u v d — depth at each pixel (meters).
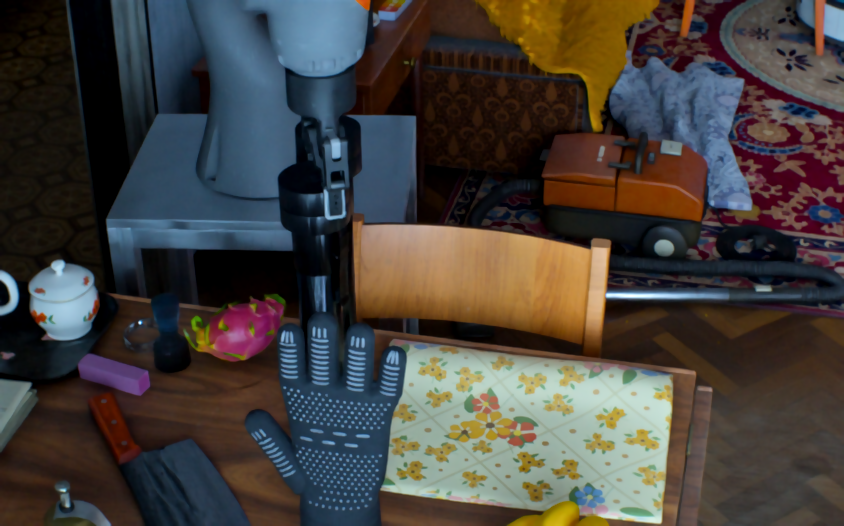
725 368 3.057
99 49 2.956
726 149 3.800
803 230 3.554
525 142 3.675
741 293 3.239
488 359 1.789
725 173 3.732
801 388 2.986
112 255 2.179
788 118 4.122
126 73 2.982
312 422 1.375
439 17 3.575
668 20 4.791
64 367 1.818
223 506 1.580
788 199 3.695
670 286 3.334
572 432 1.691
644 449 1.659
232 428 1.712
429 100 3.679
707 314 3.240
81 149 4.013
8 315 1.925
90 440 1.691
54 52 4.647
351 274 1.725
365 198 2.188
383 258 1.974
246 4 1.370
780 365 3.061
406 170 2.265
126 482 1.624
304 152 1.616
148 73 2.967
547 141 3.657
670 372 1.798
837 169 3.841
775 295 3.237
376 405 1.347
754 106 4.193
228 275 3.358
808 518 2.627
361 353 1.319
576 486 1.606
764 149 3.947
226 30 2.084
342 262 1.563
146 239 2.162
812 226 3.571
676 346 3.133
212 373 1.810
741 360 3.081
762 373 3.037
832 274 3.301
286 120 2.161
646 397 1.723
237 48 2.100
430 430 1.699
